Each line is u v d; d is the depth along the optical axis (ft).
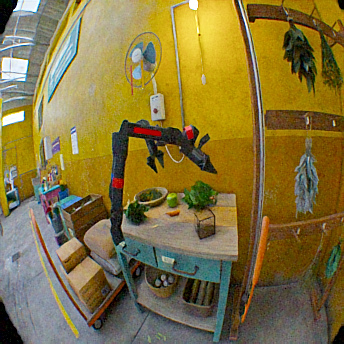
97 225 4.052
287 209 2.466
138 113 3.655
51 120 7.261
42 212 9.112
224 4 2.169
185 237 1.912
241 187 2.890
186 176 3.402
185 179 3.428
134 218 2.311
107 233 3.630
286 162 2.349
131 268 3.829
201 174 3.234
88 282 2.338
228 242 1.644
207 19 2.435
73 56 4.670
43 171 11.260
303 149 2.105
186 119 3.142
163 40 2.967
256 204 1.612
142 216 2.399
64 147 6.355
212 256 1.552
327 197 1.859
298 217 2.343
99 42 3.880
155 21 2.927
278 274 2.731
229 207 2.449
